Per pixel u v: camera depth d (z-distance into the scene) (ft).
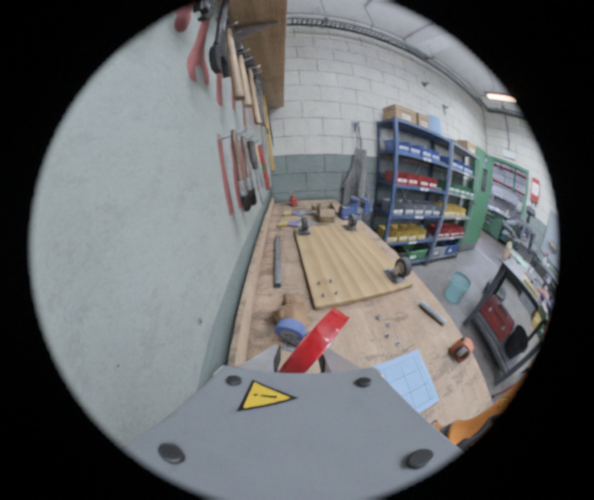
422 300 1.373
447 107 2.854
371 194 5.552
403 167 4.948
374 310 1.481
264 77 1.817
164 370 0.313
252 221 1.998
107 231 0.215
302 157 4.811
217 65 0.371
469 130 3.292
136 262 0.323
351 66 2.870
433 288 4.891
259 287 1.935
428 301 1.412
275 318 1.383
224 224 1.082
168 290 0.460
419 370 0.799
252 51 0.966
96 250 0.177
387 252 2.387
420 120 3.104
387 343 1.130
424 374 0.748
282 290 1.872
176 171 0.517
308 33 1.956
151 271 0.387
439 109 3.224
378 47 2.019
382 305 1.518
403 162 4.841
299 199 5.571
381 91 3.357
